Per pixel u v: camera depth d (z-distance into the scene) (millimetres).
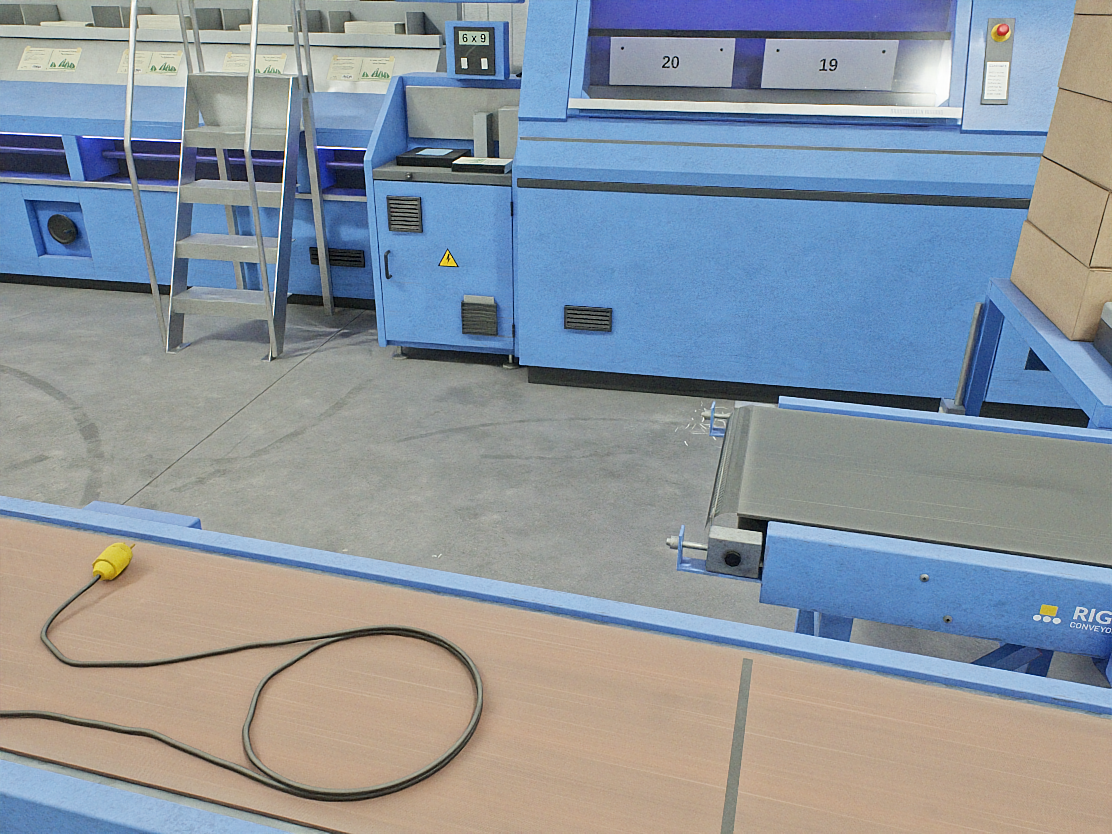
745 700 1029
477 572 2628
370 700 1024
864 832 869
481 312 3923
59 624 1146
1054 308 1946
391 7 5038
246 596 1201
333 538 2788
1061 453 1474
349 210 4577
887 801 903
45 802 891
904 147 3234
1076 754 963
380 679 1056
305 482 3110
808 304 3507
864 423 1572
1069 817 889
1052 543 1228
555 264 3635
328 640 1110
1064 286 1902
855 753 959
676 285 3576
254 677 1058
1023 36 3159
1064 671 2265
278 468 3201
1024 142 3164
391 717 1000
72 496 3012
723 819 880
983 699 1036
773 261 3464
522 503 2992
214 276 4884
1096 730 995
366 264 4684
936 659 1092
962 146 3200
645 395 3825
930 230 3309
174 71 4950
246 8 5193
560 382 3905
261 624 1147
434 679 1057
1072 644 1187
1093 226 1783
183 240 4253
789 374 3641
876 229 3343
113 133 4649
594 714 1007
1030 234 2133
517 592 1206
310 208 4613
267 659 1087
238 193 4176
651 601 2508
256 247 4155
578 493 3056
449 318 3988
